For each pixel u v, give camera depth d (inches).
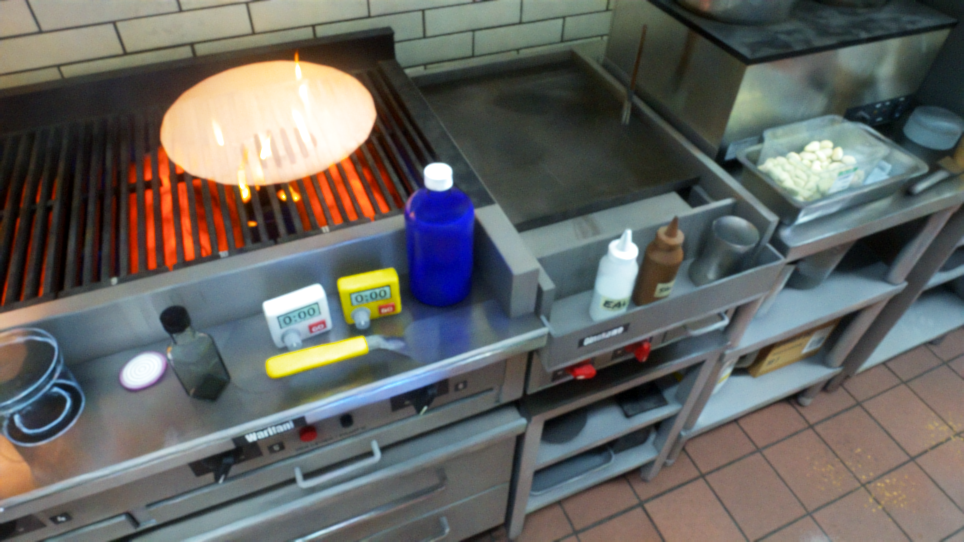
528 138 46.15
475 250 36.74
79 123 41.46
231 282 31.75
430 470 41.41
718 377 52.70
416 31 53.23
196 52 47.09
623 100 49.90
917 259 53.21
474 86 51.74
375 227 34.01
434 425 38.53
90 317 29.67
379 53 47.70
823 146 43.37
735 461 65.59
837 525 60.51
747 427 68.47
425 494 40.48
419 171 38.16
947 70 48.92
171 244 36.47
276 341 31.61
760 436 67.67
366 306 32.74
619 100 50.43
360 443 36.49
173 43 45.95
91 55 44.20
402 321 33.70
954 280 74.77
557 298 39.82
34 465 26.99
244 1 46.00
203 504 34.28
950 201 44.31
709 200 42.66
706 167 42.66
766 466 65.08
